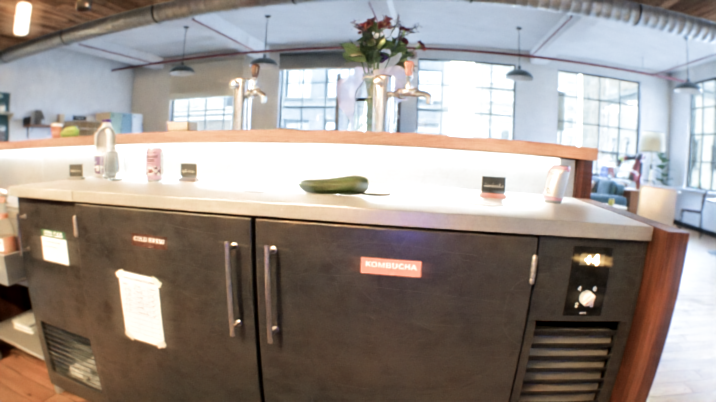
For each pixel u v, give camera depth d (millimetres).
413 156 1376
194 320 960
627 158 5804
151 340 999
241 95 1485
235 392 975
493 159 1332
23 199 1068
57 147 1632
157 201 921
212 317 948
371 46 1510
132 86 8689
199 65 8317
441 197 1092
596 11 3355
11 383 1212
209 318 950
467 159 1347
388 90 1398
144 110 8742
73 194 974
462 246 821
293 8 5635
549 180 1071
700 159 5856
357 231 852
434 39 7147
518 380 854
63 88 6468
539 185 1318
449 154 1355
